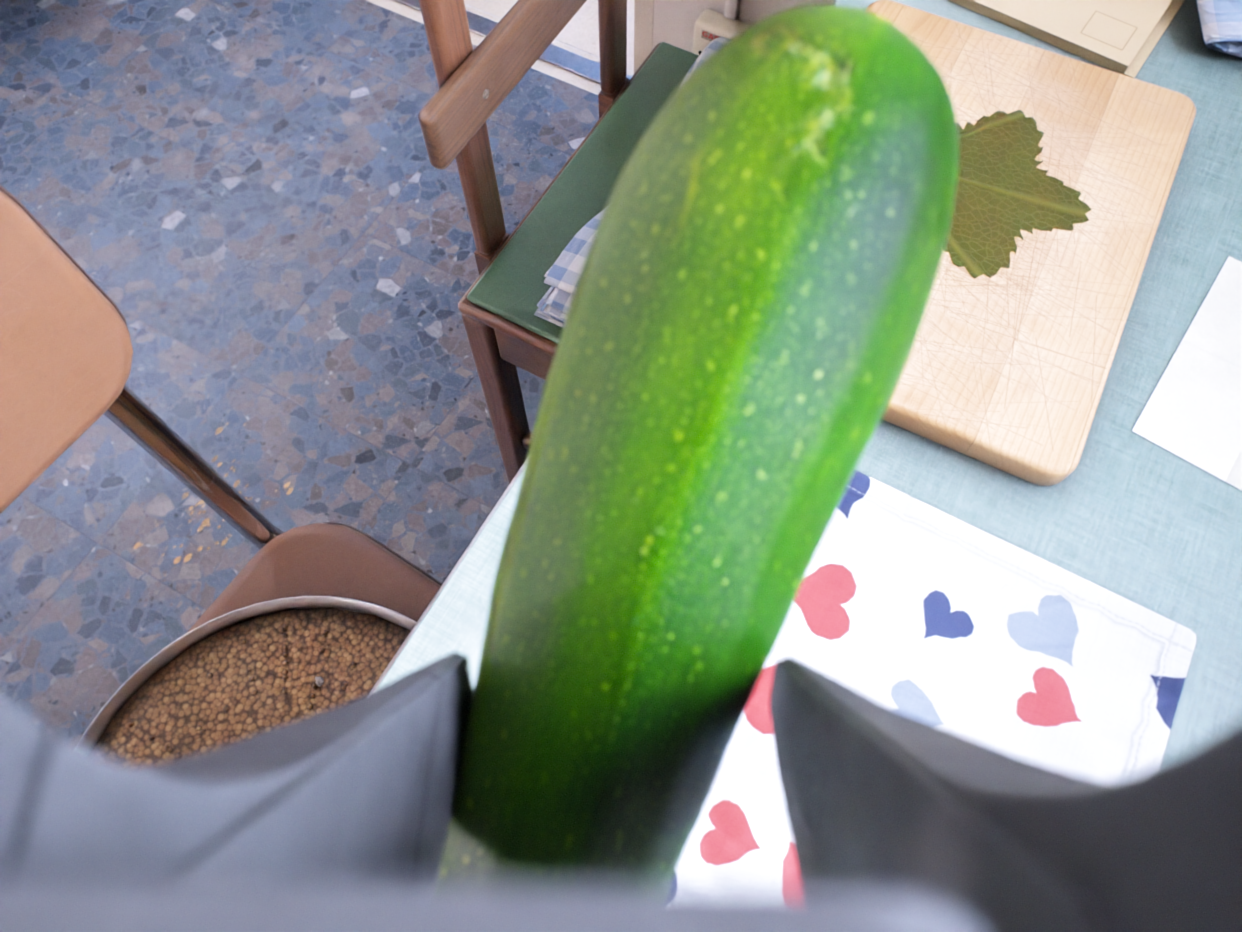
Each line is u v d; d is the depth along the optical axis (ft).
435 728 0.396
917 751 0.283
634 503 0.392
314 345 4.390
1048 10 1.769
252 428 4.197
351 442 4.161
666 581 0.394
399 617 2.196
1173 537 1.321
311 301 4.502
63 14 5.406
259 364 4.346
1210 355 1.451
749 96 0.381
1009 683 1.228
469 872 0.426
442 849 0.422
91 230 4.704
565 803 0.410
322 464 4.114
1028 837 0.204
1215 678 1.233
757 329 0.374
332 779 0.271
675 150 0.393
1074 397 1.363
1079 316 1.425
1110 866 0.172
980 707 1.215
